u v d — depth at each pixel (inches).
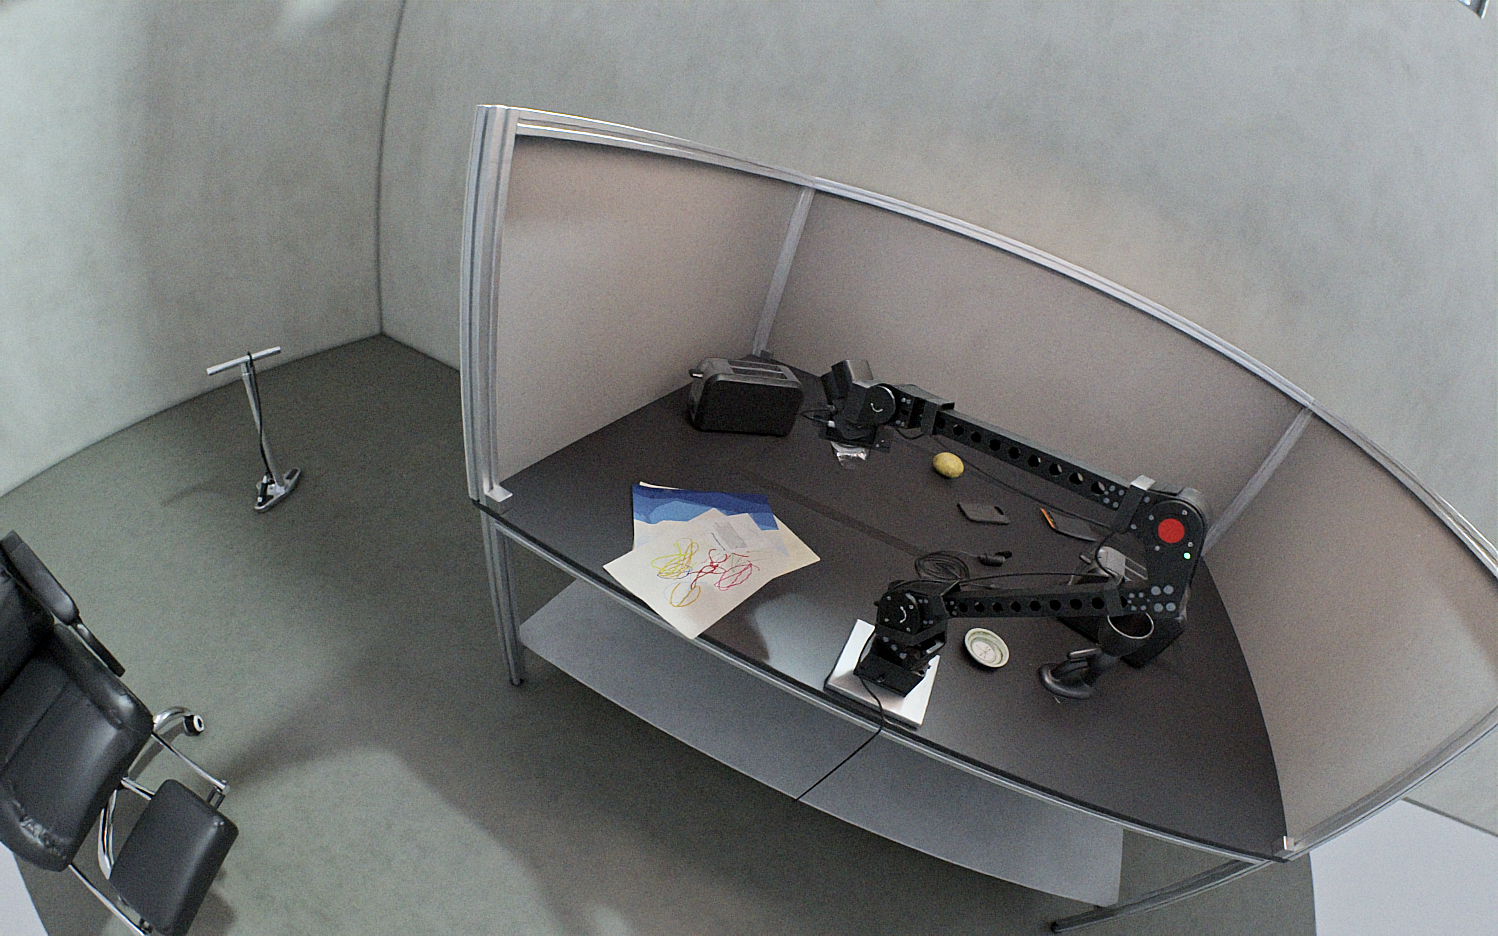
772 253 63.89
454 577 65.00
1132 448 58.39
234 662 43.09
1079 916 35.70
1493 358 22.18
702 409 51.19
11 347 32.62
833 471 52.31
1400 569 22.82
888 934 37.74
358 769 39.98
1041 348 58.52
